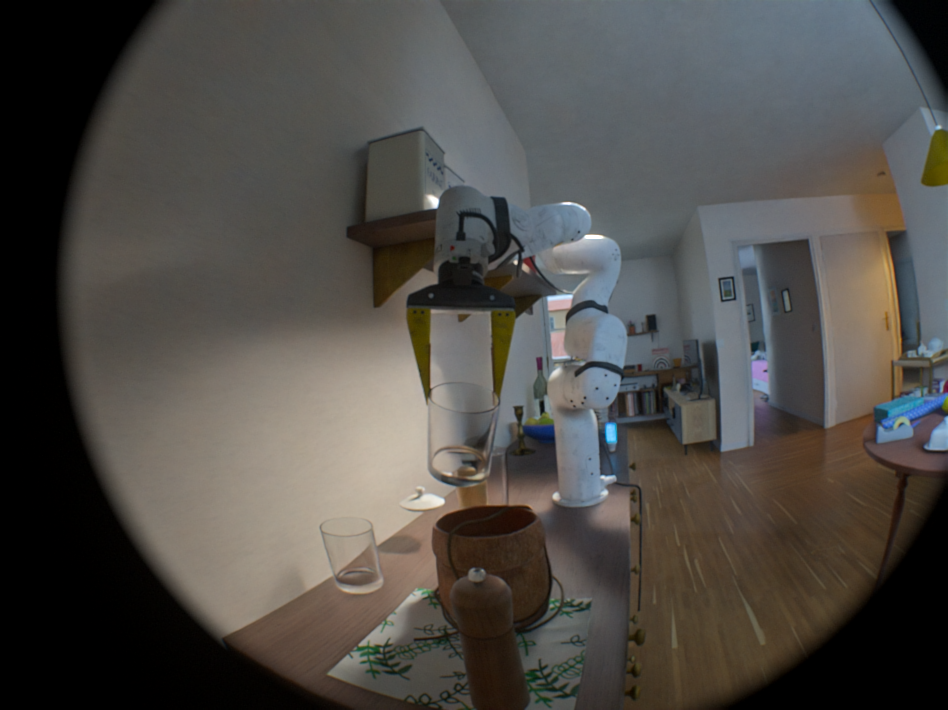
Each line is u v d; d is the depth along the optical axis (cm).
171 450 31.4
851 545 125.9
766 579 132.1
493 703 22.0
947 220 167.0
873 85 164.4
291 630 32.1
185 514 30.2
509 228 62.8
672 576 162.4
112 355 25.8
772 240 387.9
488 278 127.5
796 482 237.2
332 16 68.4
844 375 349.2
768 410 514.2
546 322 679.7
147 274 32.1
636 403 616.4
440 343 113.3
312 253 64.8
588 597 45.4
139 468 25.9
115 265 27.3
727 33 152.2
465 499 57.5
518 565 40.7
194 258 39.8
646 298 650.7
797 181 337.8
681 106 222.7
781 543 160.6
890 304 341.4
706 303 427.3
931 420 84.9
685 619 121.7
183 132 36.7
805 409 413.4
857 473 207.1
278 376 53.3
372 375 78.8
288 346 56.5
